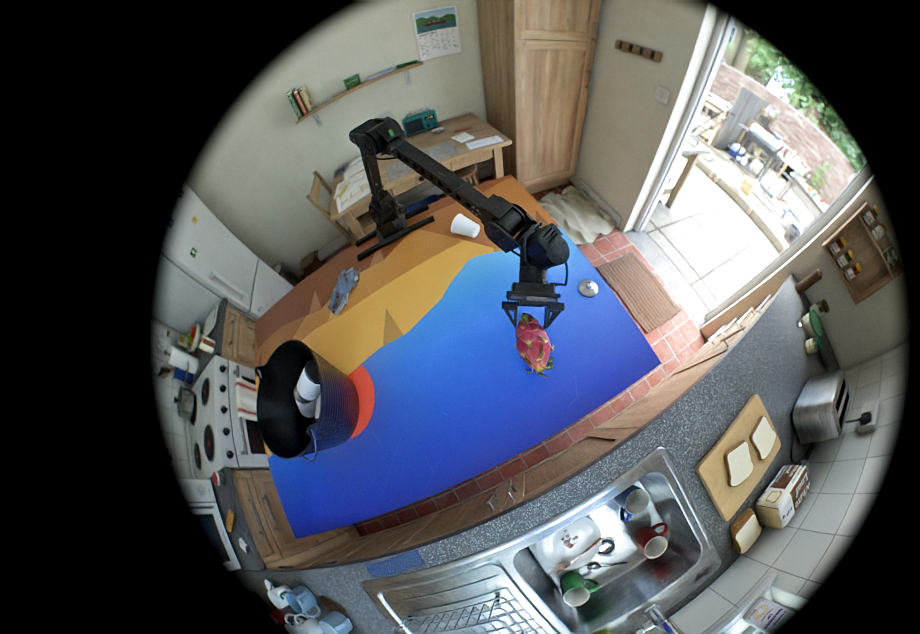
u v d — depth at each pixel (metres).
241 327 0.843
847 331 0.524
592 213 1.983
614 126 1.298
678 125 0.979
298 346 0.520
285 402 0.538
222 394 0.563
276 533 0.506
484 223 0.467
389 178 1.121
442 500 1.240
